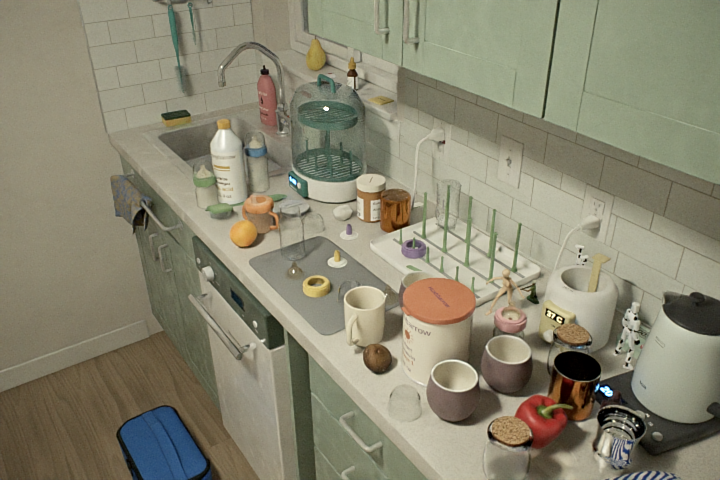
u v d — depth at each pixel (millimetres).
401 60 1260
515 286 1349
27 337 2484
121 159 2382
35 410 2421
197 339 2231
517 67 1023
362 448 1243
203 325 2106
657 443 1067
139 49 2269
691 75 799
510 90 1049
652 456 1071
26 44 2072
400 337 1338
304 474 1814
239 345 1767
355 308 1263
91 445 2276
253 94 2589
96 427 2347
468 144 1655
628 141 897
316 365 1404
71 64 2171
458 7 1094
